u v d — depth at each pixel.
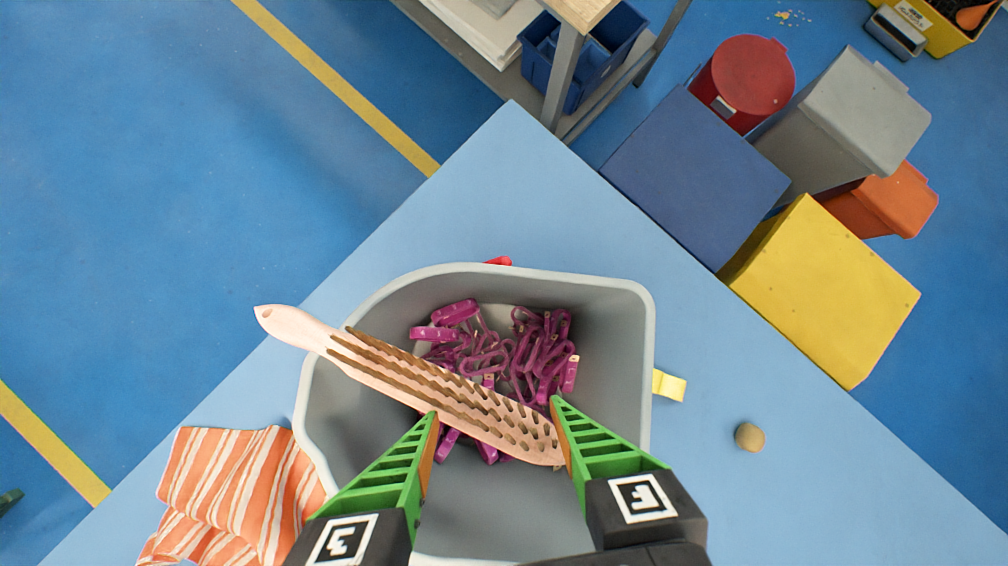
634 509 0.112
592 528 0.120
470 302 0.513
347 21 1.478
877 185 1.099
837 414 0.615
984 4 1.606
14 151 1.303
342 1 1.489
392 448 0.158
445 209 0.608
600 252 0.620
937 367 1.484
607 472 0.138
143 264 1.287
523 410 0.188
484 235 0.607
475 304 0.514
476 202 0.614
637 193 0.812
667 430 0.588
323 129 1.408
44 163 1.306
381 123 1.430
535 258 0.609
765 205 0.822
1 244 1.257
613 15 1.200
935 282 1.537
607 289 0.356
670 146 0.822
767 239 0.822
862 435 0.614
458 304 0.509
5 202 1.277
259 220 1.341
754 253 0.824
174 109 1.371
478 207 0.613
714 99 1.091
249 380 0.547
